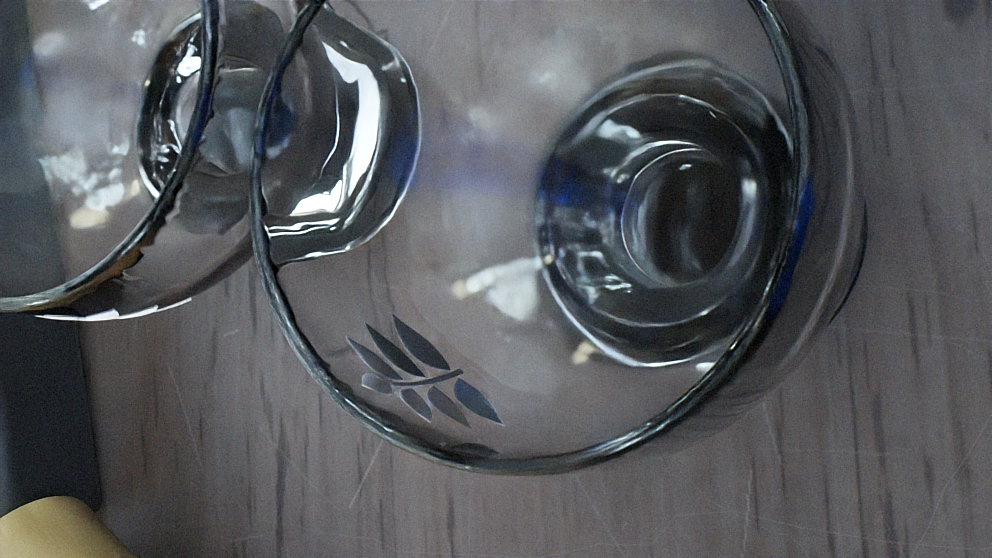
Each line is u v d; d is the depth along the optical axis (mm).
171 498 253
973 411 187
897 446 192
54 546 230
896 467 192
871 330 195
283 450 242
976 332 188
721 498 204
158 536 254
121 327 262
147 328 259
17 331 249
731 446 204
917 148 193
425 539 228
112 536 238
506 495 221
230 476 247
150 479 256
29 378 248
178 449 253
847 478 195
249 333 248
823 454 197
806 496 198
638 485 210
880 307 195
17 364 247
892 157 195
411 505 229
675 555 207
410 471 230
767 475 201
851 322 196
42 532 232
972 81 190
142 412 258
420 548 228
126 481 259
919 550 189
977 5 191
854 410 195
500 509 221
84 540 232
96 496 254
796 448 199
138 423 258
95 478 255
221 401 249
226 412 249
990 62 189
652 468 210
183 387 254
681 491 207
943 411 189
